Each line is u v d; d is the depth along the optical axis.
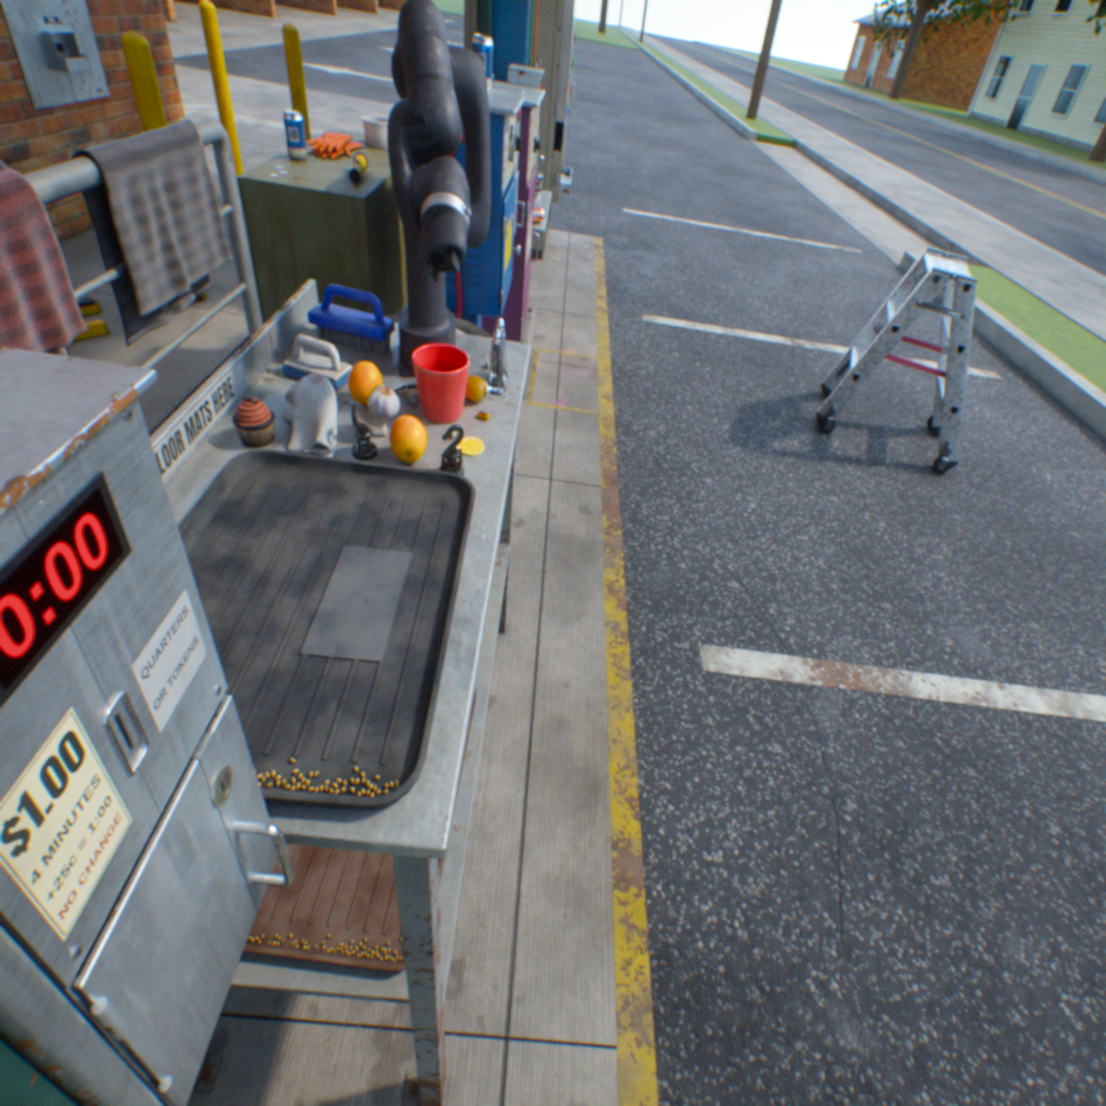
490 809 1.480
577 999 1.223
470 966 1.238
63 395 0.279
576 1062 1.150
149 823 0.355
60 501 0.268
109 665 0.309
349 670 0.700
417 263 1.142
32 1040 0.272
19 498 0.234
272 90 8.288
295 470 0.954
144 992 0.361
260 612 0.743
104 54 3.786
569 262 4.663
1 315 0.910
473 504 0.926
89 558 0.287
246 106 7.252
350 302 2.052
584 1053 1.162
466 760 1.206
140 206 1.185
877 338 2.930
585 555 2.211
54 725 0.276
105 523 0.295
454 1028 1.162
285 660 0.698
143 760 0.344
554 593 2.048
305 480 0.939
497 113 1.688
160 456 0.874
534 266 4.477
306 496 0.910
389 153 0.950
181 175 1.301
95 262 3.455
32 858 0.270
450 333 1.227
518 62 2.974
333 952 0.936
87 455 0.282
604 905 1.358
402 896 0.652
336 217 1.908
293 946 0.936
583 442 2.779
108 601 0.304
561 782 1.557
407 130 0.938
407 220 0.963
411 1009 0.827
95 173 1.075
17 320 0.931
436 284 1.173
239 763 0.456
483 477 1.020
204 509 0.846
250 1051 1.097
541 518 2.331
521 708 1.701
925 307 2.784
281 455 0.952
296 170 1.995
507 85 2.658
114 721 0.317
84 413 0.272
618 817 1.510
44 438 0.255
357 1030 1.139
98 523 0.290
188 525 0.811
